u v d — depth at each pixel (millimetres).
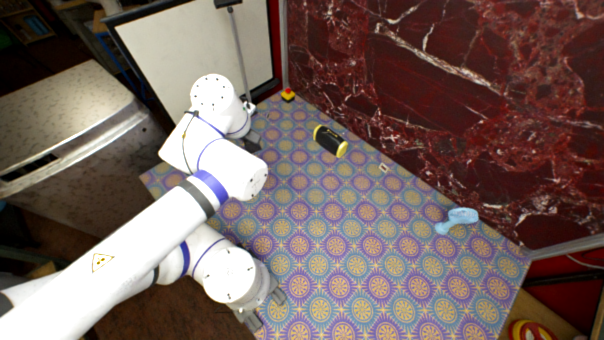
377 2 859
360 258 1012
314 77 1356
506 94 746
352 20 972
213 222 1090
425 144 1082
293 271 979
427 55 845
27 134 1036
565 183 776
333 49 1134
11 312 275
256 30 1393
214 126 511
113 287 318
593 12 535
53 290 289
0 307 358
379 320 889
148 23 993
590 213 776
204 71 1319
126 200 1417
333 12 1013
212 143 479
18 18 3078
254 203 1146
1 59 2967
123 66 2534
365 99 1179
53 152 1012
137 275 342
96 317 312
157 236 359
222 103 491
